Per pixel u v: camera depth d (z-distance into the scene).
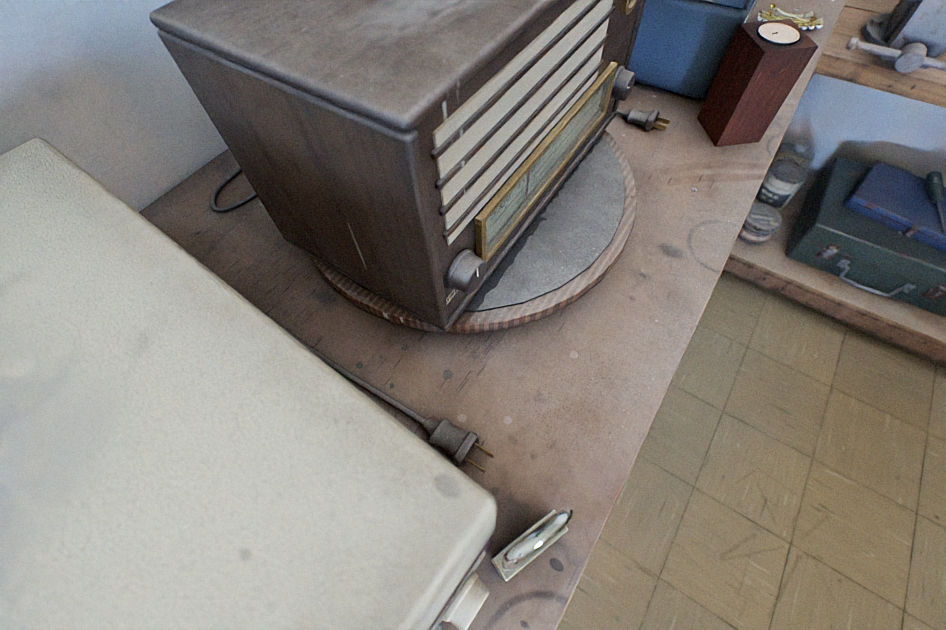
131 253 0.215
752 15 0.696
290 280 0.445
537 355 0.397
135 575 0.144
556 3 0.262
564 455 0.352
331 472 0.160
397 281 0.330
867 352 1.315
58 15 0.380
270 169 0.307
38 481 0.160
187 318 0.195
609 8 0.333
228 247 0.468
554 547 0.318
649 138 0.547
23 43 0.370
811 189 1.417
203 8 0.246
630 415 0.368
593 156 0.474
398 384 0.385
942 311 1.192
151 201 0.513
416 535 0.149
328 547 0.148
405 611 0.138
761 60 0.446
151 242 0.218
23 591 0.143
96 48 0.410
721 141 0.530
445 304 0.327
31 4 0.364
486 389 0.382
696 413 1.228
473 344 0.404
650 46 0.549
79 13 0.390
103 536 0.151
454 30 0.229
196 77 0.266
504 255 0.391
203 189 0.515
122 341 0.190
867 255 1.185
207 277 0.207
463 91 0.222
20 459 0.165
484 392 0.380
